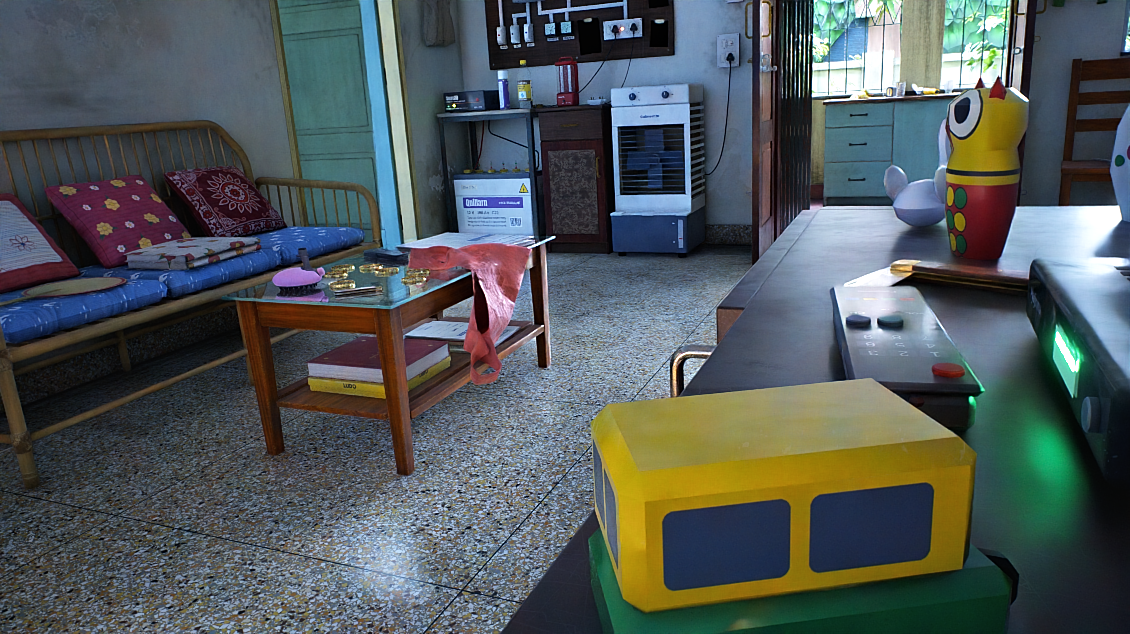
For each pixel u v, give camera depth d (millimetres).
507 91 4498
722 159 4438
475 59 4874
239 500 1818
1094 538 211
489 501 1744
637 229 4276
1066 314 294
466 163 5024
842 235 660
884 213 760
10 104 2474
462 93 4580
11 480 1995
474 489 1803
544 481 1821
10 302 2037
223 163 3251
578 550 220
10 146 2480
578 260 4337
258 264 2626
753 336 403
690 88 4087
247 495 1840
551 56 4659
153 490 1894
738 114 4342
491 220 4694
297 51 4527
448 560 1525
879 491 147
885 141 5469
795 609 153
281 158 3548
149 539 1670
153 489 1899
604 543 177
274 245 2778
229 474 1955
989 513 226
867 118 5476
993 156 518
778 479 144
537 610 195
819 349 377
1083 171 3371
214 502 1816
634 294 3510
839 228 694
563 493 1760
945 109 5276
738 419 164
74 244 2686
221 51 3215
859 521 148
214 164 3209
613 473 152
